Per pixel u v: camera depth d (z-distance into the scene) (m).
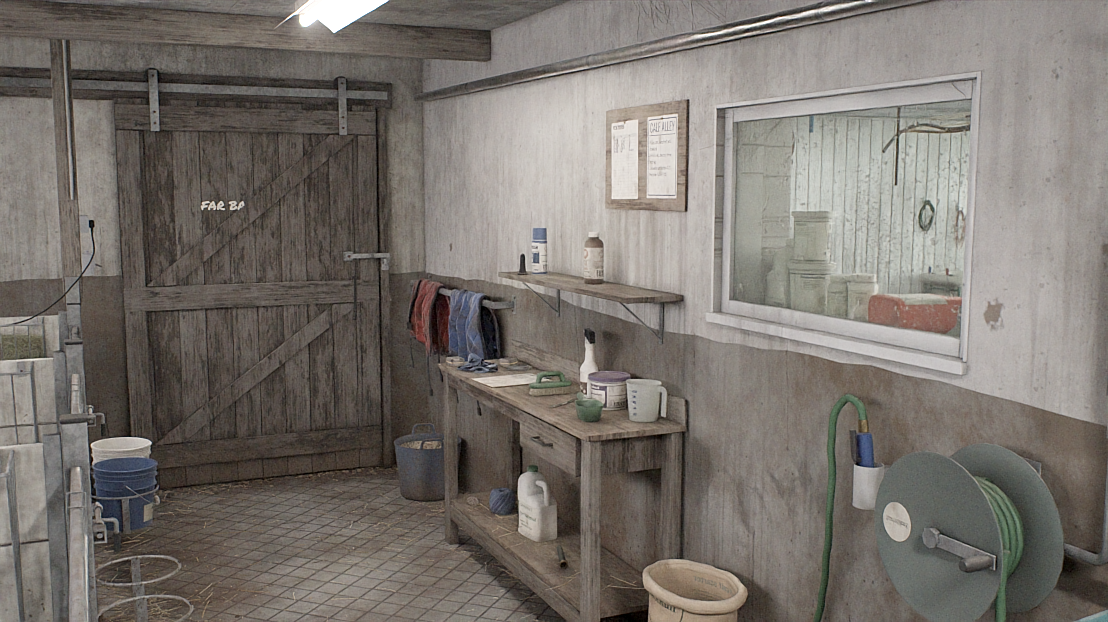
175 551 4.911
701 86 3.515
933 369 2.619
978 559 2.147
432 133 6.152
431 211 6.242
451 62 5.787
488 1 4.411
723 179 3.477
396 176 6.278
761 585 3.337
